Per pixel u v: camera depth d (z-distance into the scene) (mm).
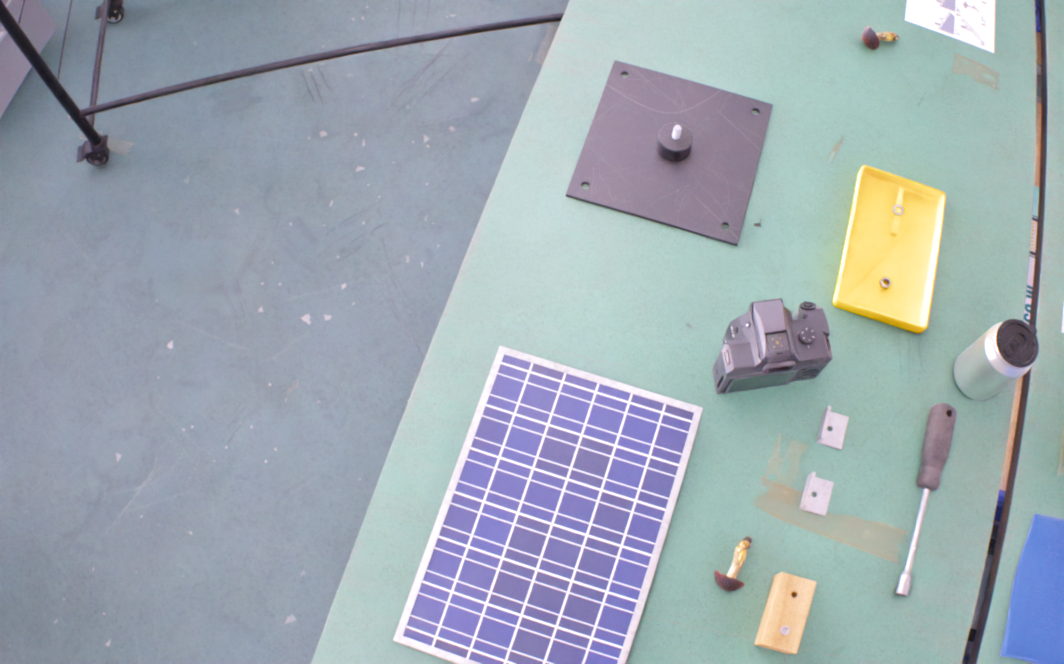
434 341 1060
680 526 977
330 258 1965
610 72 1176
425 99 2101
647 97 1161
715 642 932
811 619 935
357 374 1872
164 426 1844
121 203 2038
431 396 1037
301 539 1756
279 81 2138
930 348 1037
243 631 1693
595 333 1057
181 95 2140
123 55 2200
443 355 1053
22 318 1943
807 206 1107
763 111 1150
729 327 1002
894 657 915
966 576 941
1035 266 1095
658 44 1198
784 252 1086
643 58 1190
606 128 1146
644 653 931
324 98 2114
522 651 921
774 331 953
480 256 1095
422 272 1946
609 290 1075
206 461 1815
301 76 2141
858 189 1091
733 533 972
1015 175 1118
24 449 1832
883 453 996
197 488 1796
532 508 973
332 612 955
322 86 2127
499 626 931
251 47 2181
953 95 1164
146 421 1848
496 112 2081
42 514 1780
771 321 957
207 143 2084
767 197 1112
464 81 2115
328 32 2186
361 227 1989
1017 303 1054
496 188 1127
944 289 1063
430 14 2192
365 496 1783
